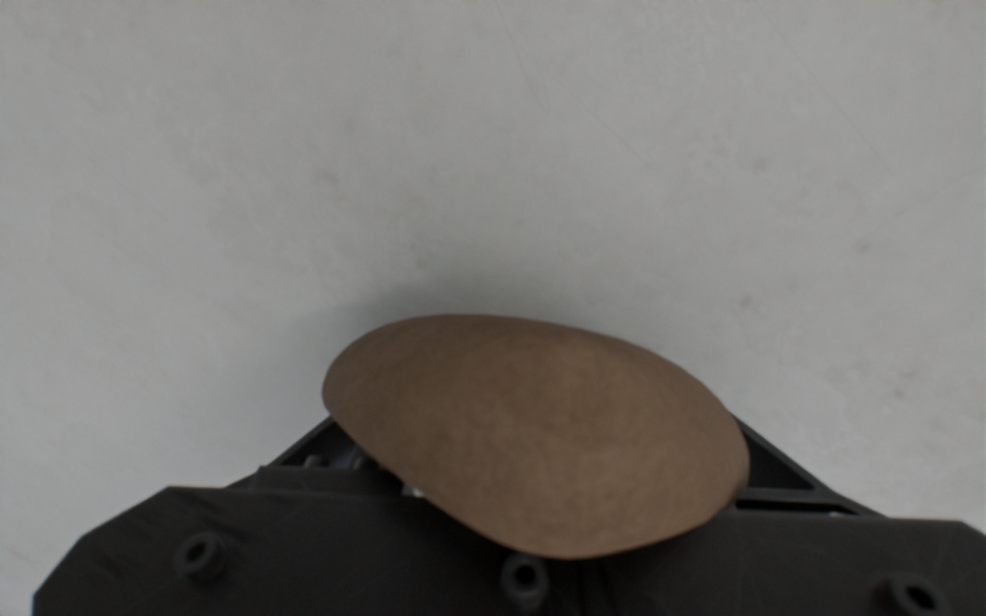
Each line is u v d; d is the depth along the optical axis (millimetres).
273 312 139
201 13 109
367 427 51
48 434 176
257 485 61
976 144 97
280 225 127
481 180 115
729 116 101
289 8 106
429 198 118
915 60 93
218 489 57
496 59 104
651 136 105
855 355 118
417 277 127
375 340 62
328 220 125
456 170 114
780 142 102
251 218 128
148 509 55
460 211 118
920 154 99
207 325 145
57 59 118
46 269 145
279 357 145
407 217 121
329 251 128
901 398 121
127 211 133
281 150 119
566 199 113
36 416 173
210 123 119
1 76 122
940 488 129
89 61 117
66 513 194
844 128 99
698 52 97
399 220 122
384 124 113
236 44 110
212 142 121
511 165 112
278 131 117
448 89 107
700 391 55
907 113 96
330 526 52
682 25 96
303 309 137
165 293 142
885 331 115
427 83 108
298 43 108
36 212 137
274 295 137
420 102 109
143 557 50
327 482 60
